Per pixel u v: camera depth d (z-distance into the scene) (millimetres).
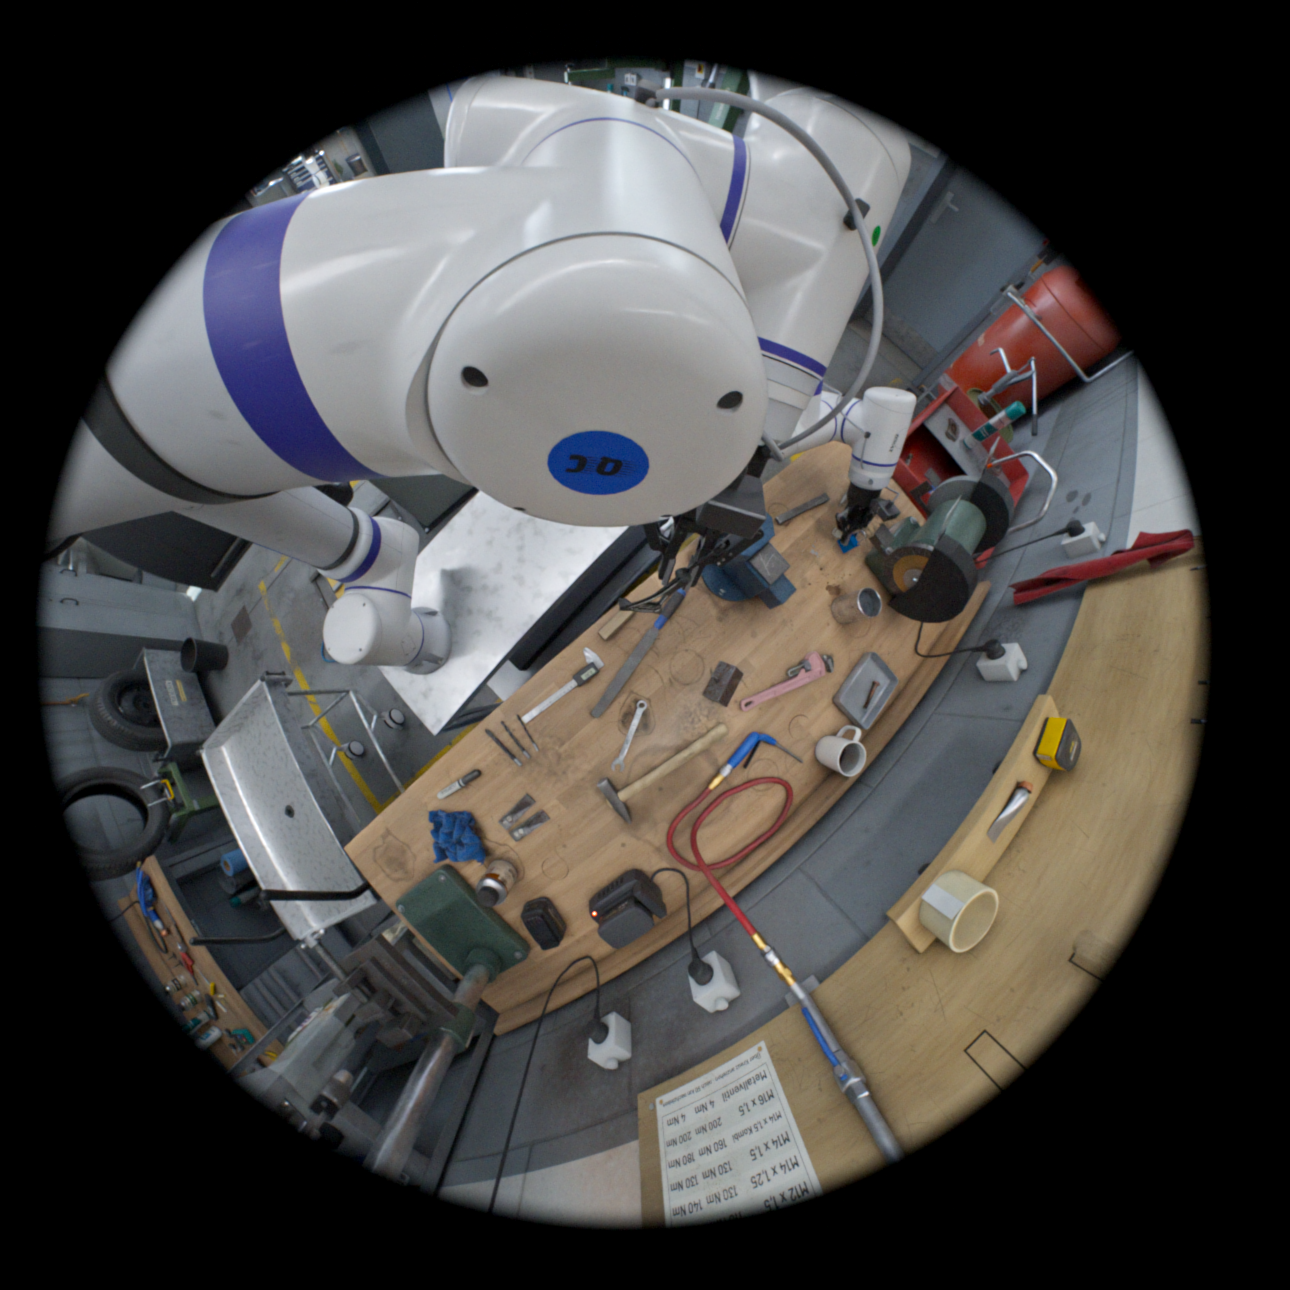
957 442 835
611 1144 223
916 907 251
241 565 1652
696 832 610
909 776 509
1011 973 153
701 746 650
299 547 383
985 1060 111
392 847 642
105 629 895
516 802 658
